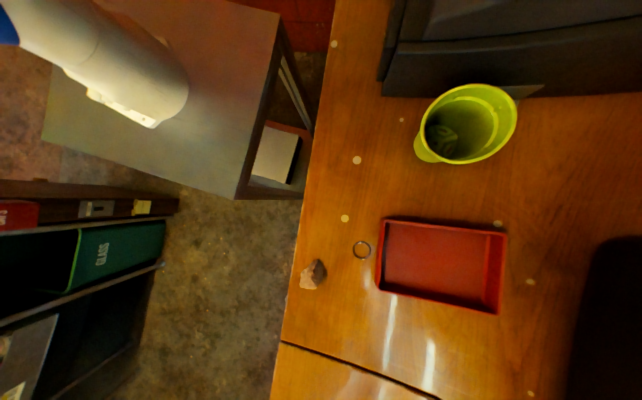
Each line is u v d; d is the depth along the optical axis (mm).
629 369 282
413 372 368
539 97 334
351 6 378
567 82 299
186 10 479
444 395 361
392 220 341
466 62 271
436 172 356
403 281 364
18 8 294
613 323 295
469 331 352
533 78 293
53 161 1656
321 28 1130
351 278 383
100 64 363
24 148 1688
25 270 1220
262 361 1397
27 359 984
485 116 292
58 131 540
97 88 411
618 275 297
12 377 966
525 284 339
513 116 264
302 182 1194
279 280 1371
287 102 1346
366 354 381
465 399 356
